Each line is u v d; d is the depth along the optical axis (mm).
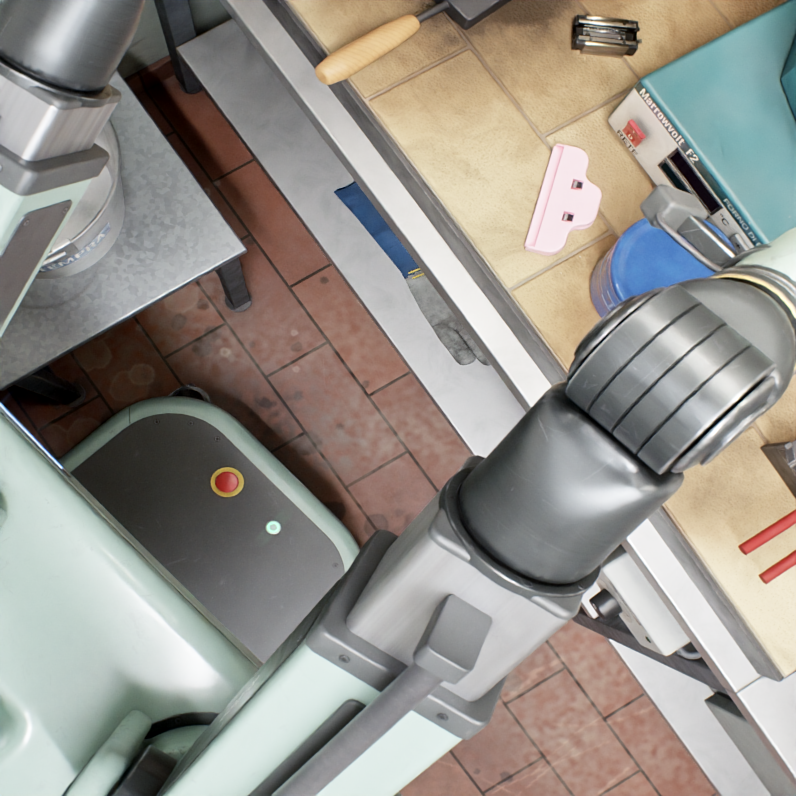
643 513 434
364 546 552
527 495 437
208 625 847
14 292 631
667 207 524
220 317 1959
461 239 1045
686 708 1711
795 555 977
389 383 1969
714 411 391
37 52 526
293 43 1108
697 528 1023
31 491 832
